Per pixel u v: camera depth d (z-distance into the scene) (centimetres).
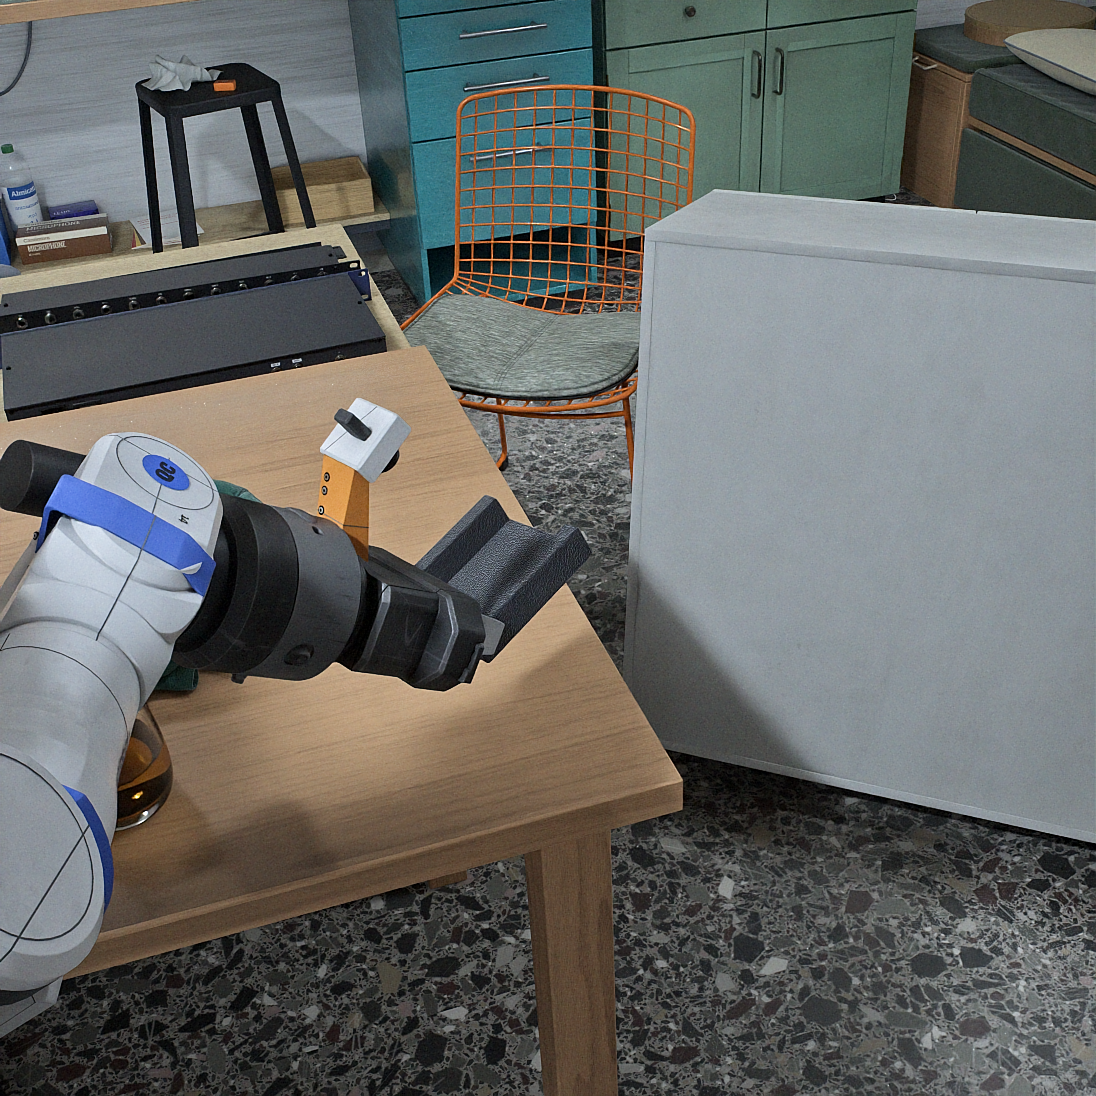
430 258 360.4
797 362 171.3
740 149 362.9
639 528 188.3
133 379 150.8
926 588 176.3
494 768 96.4
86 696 49.9
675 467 182.9
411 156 311.4
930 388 166.4
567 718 100.4
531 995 173.4
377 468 69.7
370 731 100.3
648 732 98.7
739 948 177.9
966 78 368.4
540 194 324.1
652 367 178.7
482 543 90.5
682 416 179.8
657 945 179.0
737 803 199.8
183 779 97.0
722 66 349.4
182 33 342.3
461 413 140.6
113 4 270.5
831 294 166.5
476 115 236.2
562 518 266.2
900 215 185.0
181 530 56.5
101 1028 172.2
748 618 187.5
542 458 285.8
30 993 37.0
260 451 136.0
